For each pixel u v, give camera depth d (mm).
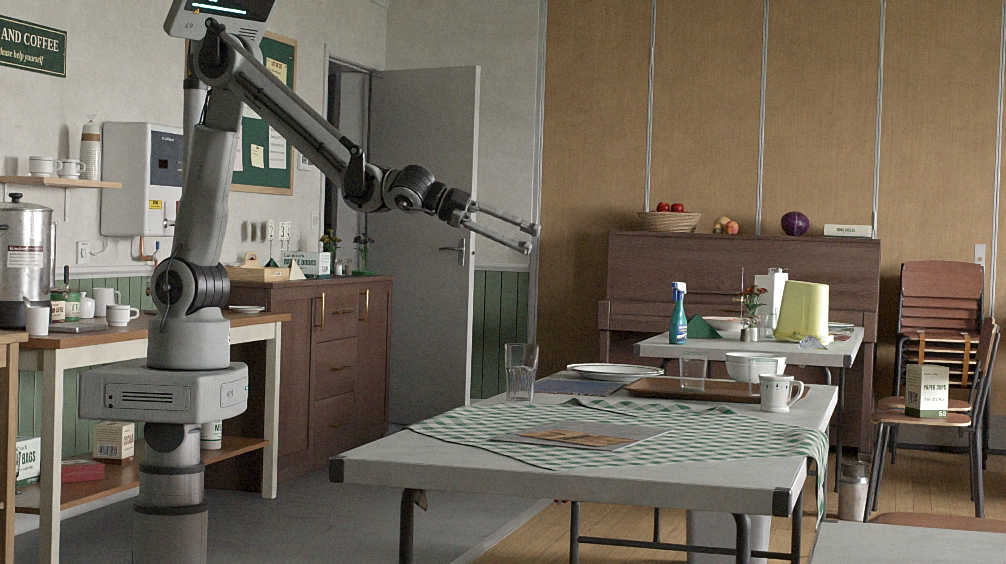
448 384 8572
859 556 1896
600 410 3370
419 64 9059
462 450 2696
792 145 8573
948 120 8361
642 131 8783
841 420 6909
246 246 7285
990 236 8319
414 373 8736
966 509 6591
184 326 3296
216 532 5582
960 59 8338
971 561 1888
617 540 4130
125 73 6093
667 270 8349
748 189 8639
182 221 3320
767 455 2748
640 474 2491
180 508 3325
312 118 3199
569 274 8907
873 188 8468
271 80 3173
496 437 2851
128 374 3206
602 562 5286
